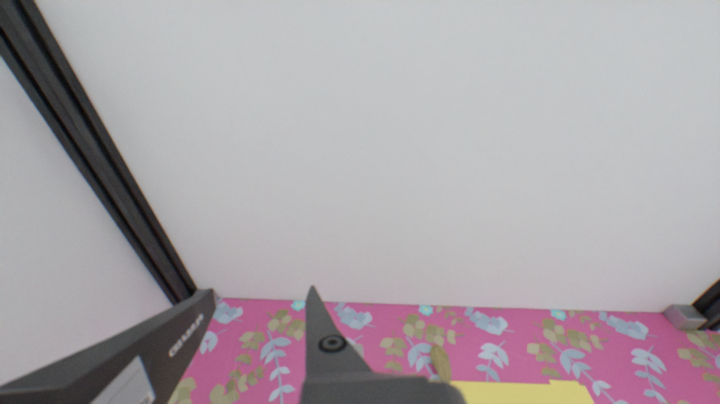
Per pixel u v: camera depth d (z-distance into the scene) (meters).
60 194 0.282
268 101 0.275
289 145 0.301
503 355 0.388
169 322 0.091
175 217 0.370
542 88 0.255
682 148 0.281
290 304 0.460
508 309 0.447
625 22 0.223
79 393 0.064
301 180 0.327
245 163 0.317
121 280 0.352
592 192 0.317
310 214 0.356
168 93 0.275
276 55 0.250
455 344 0.402
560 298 0.429
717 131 0.270
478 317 0.436
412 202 0.337
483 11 0.224
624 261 0.377
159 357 0.087
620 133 0.276
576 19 0.224
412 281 0.422
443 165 0.306
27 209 0.255
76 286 0.298
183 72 0.263
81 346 0.304
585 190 0.316
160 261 0.379
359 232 0.370
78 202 0.299
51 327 0.275
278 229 0.374
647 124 0.269
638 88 0.251
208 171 0.326
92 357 0.071
